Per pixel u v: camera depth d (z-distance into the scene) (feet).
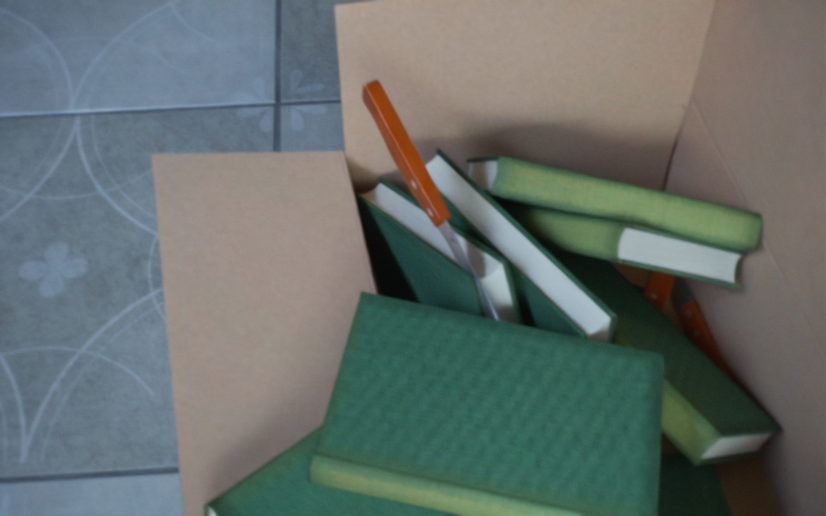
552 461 2.428
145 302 3.693
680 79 3.310
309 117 4.212
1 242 3.850
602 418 2.517
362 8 2.859
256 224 3.016
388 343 2.597
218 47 4.453
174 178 3.066
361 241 3.046
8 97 4.284
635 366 2.625
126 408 3.449
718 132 3.217
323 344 2.807
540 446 2.451
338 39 2.923
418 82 3.103
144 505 3.252
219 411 2.631
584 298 2.759
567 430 2.486
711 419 2.785
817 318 2.808
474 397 2.520
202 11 4.586
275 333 2.801
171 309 2.789
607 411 2.531
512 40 3.051
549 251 3.143
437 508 2.407
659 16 3.092
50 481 3.300
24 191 3.992
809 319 2.852
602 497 2.381
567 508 2.355
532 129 3.350
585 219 2.995
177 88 4.312
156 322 3.644
